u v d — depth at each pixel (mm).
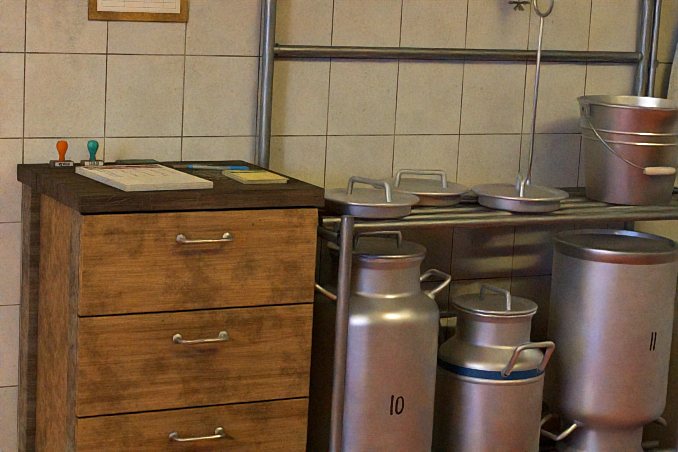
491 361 4171
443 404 4252
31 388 3910
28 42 3842
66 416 3644
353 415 3979
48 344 3821
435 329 4043
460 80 4403
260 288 3725
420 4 4306
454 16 4360
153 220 3576
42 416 3881
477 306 4243
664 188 4298
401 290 3996
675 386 4650
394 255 3959
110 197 3513
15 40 3827
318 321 4006
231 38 4076
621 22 4613
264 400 3794
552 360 4408
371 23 4249
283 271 3745
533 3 4322
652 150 4240
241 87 4112
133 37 3958
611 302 4271
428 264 4459
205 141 4093
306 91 4197
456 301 4262
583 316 4305
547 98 4543
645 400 4336
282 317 3765
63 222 3693
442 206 4093
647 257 4253
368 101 4285
